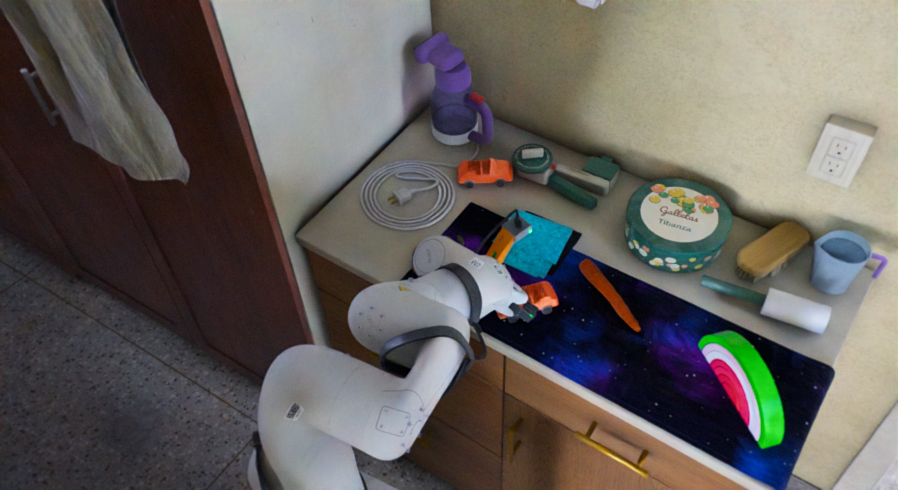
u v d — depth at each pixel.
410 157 1.755
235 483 2.199
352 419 0.851
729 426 1.332
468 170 1.701
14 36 1.665
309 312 1.823
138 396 2.378
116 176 1.850
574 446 1.560
